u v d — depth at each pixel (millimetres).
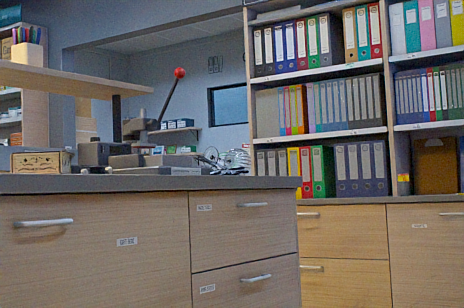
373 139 3873
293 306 2177
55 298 1332
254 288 1981
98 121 8847
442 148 3575
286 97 3964
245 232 1967
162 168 1784
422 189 3592
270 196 2115
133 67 9382
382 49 3618
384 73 3543
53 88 2226
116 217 1504
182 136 8763
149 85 9175
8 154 1911
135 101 9320
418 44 3492
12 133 5961
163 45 9002
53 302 1327
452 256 3119
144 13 5085
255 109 4093
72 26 5585
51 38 5743
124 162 1892
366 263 3377
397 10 3573
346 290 3435
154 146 1993
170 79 8947
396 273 3279
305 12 3869
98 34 5385
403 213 3275
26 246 1283
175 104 8869
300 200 3613
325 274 3513
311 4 4114
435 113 3427
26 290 1273
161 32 8307
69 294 1364
